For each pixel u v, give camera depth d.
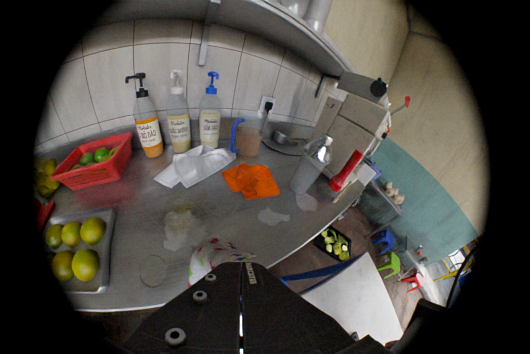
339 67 0.334
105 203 0.165
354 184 0.550
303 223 0.303
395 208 0.891
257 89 0.463
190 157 0.354
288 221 0.299
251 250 0.224
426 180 0.720
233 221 0.265
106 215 0.147
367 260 0.230
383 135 0.317
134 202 0.209
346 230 1.310
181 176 0.308
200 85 0.347
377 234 1.283
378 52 0.465
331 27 0.298
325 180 0.495
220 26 0.214
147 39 0.136
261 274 0.058
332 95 0.668
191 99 0.367
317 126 0.481
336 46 0.391
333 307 0.141
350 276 0.196
